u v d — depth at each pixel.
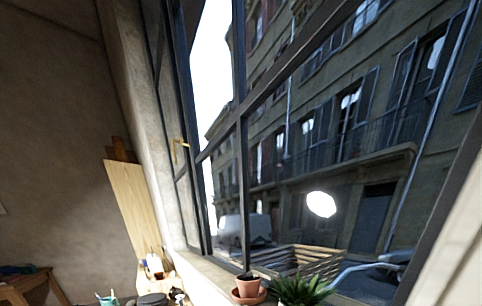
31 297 1.951
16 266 1.684
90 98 1.656
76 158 1.749
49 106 1.550
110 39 1.082
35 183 1.668
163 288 1.137
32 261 1.851
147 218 1.671
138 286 1.048
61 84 1.541
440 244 0.099
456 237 0.091
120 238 2.195
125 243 2.244
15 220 1.685
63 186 1.772
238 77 0.365
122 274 2.358
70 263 2.024
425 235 0.182
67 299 2.115
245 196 0.474
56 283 1.991
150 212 1.666
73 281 2.101
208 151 0.584
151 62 0.806
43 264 1.905
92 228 2.014
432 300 0.106
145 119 0.902
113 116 1.779
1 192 1.582
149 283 1.087
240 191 0.475
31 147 1.579
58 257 1.949
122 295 2.456
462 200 0.088
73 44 1.499
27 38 1.378
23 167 1.596
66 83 1.553
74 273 2.078
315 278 0.305
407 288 0.207
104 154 1.844
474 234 0.086
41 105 1.525
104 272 2.238
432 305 0.106
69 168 1.749
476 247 0.088
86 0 1.273
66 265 2.012
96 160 1.829
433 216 0.173
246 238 0.528
